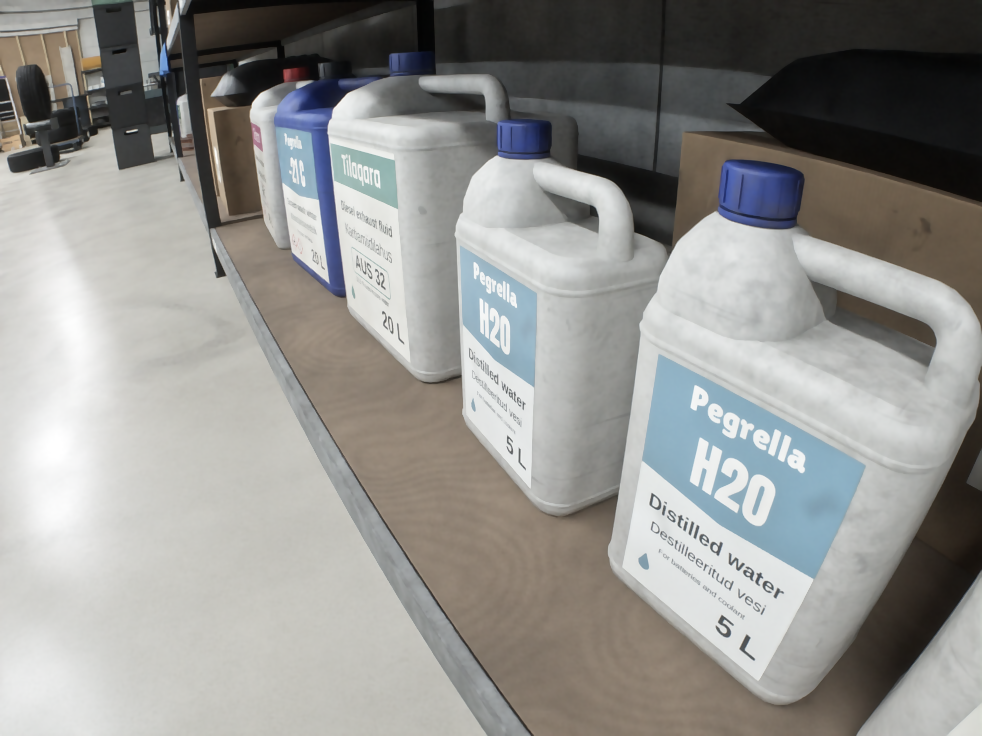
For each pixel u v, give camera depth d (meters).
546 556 0.462
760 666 0.322
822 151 0.467
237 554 0.636
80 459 0.781
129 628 0.527
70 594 0.556
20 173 4.975
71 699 0.442
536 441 0.472
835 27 0.692
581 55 1.179
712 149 0.545
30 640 0.493
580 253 0.403
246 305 0.952
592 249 0.411
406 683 0.499
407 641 0.541
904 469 0.221
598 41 1.121
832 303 0.304
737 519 0.312
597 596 0.425
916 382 0.244
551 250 0.409
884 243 0.417
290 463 0.789
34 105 4.419
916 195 0.380
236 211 1.528
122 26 3.370
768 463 0.284
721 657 0.352
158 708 0.450
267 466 0.782
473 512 0.509
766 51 0.808
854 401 0.237
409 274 0.637
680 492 0.347
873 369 0.255
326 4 1.599
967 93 0.334
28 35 10.704
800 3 0.723
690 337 0.308
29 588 0.554
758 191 0.281
